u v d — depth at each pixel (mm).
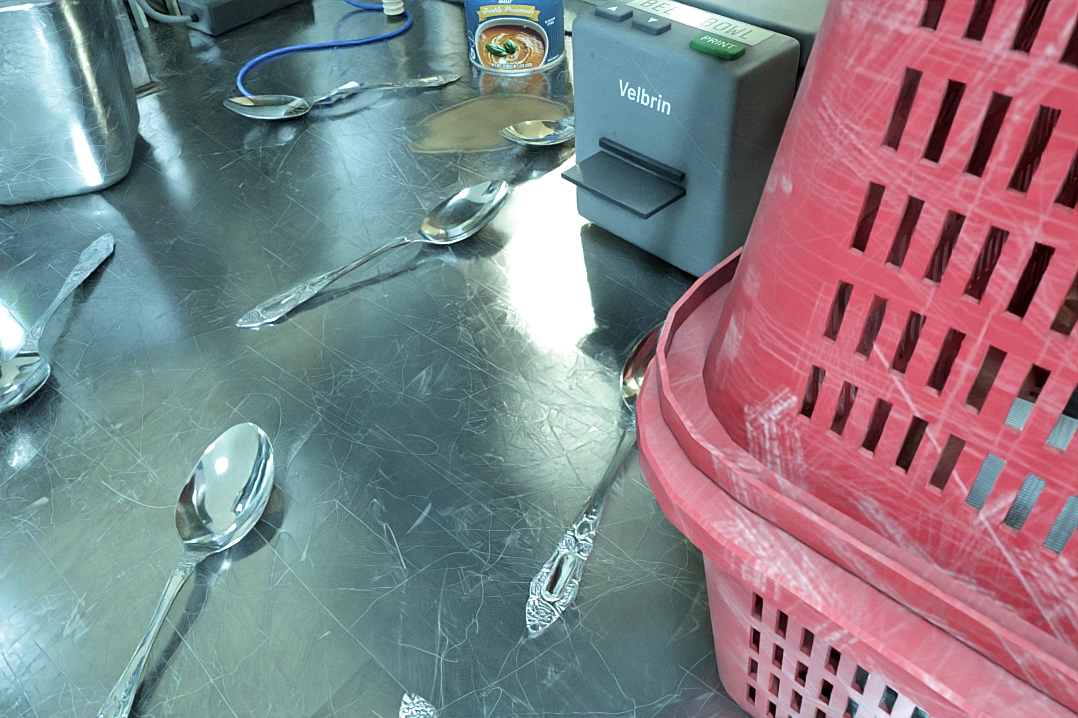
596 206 579
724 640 317
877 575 212
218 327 542
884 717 260
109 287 578
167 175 681
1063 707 193
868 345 369
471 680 364
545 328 526
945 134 343
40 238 625
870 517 225
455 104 744
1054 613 200
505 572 402
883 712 258
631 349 508
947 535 212
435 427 471
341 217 625
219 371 512
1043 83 161
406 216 622
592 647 372
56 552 423
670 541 410
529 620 381
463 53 818
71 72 594
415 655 374
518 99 745
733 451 248
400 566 407
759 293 229
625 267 565
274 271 582
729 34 481
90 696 368
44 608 401
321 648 379
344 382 500
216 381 506
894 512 220
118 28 751
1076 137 160
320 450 463
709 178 493
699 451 241
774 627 275
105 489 451
